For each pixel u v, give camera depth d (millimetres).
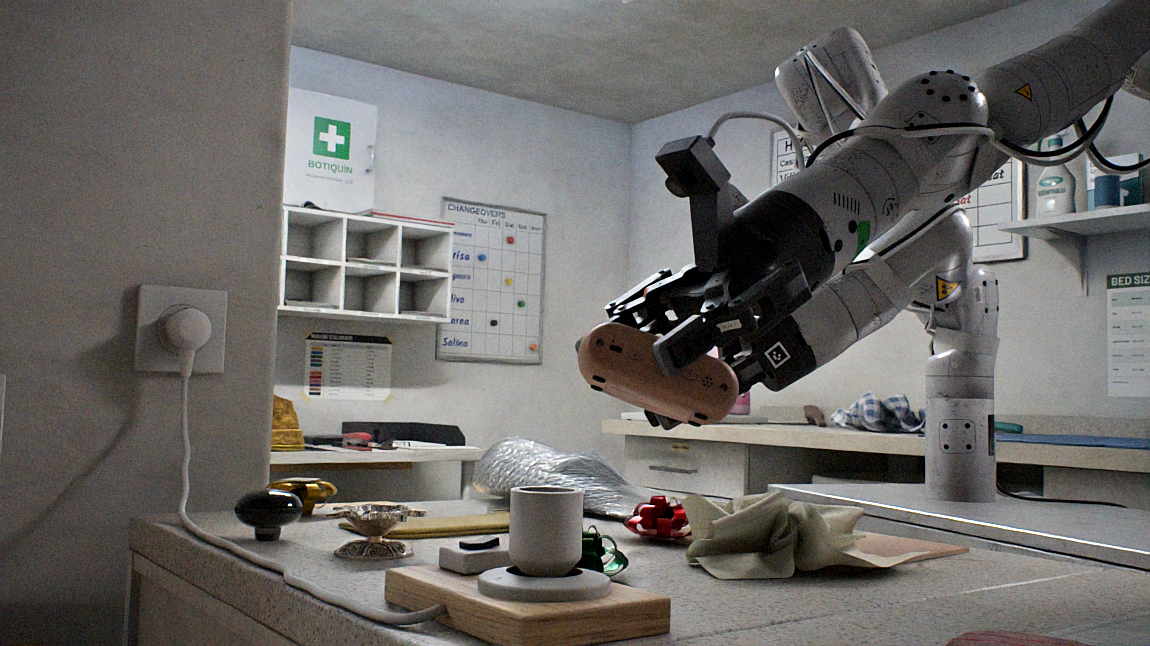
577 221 3860
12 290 909
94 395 946
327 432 3226
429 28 3032
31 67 926
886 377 2991
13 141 915
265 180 1052
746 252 657
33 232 921
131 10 980
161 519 877
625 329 597
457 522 854
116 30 971
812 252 651
